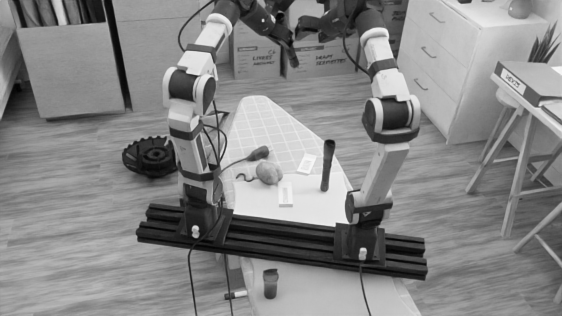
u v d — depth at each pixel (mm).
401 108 896
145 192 2602
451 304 2108
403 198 2638
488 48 2647
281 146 1572
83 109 3000
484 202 2636
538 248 2383
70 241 2312
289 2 1157
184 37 2979
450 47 2838
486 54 2670
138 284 2132
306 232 1223
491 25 2570
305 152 1551
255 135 1615
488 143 2828
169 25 2908
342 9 996
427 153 2968
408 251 1216
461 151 2998
